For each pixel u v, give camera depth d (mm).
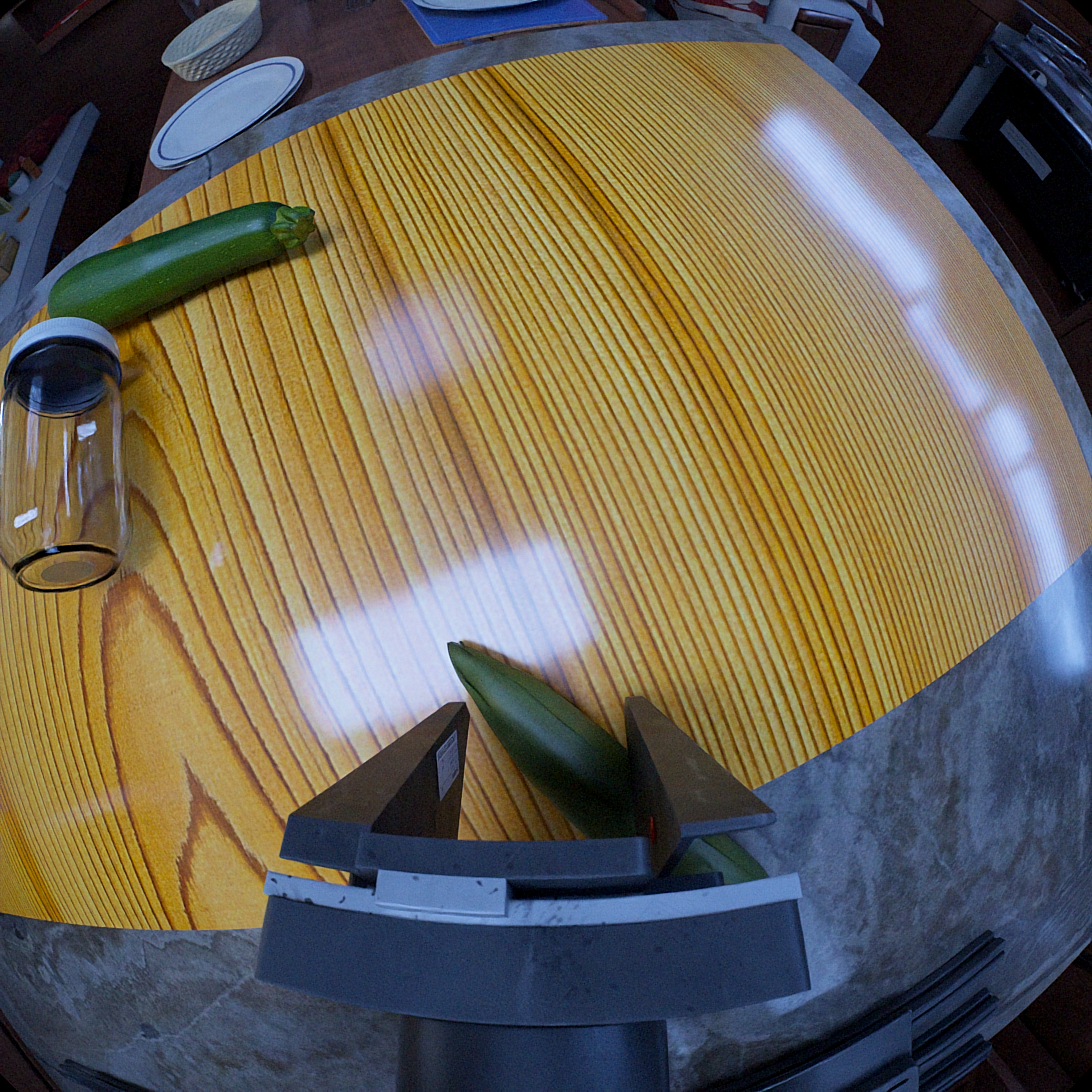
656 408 210
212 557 207
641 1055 57
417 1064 55
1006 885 167
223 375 220
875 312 215
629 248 222
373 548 205
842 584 197
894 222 225
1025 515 197
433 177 234
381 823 89
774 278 218
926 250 221
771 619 196
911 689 188
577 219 226
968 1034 131
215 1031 168
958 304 216
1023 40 312
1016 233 724
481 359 215
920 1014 140
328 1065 166
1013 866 169
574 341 215
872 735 188
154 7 675
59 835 186
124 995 169
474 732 193
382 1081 165
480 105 244
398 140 241
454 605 201
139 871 184
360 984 60
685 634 196
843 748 188
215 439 215
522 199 229
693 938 65
